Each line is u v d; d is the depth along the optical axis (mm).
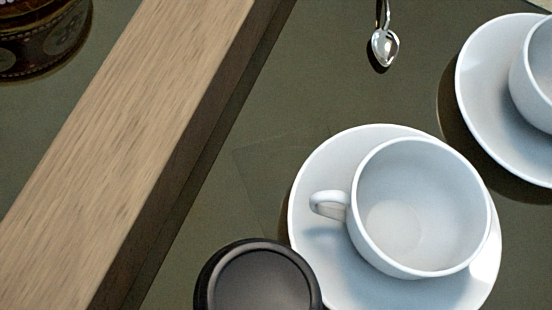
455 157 447
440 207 473
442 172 463
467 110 515
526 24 558
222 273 349
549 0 1265
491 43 547
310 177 474
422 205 480
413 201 481
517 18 556
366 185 469
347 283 455
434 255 461
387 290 460
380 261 418
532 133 531
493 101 533
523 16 558
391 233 472
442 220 471
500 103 535
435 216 475
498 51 549
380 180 474
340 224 474
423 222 478
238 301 344
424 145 449
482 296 460
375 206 478
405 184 479
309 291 351
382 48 543
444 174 463
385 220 475
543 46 534
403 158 463
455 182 459
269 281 350
